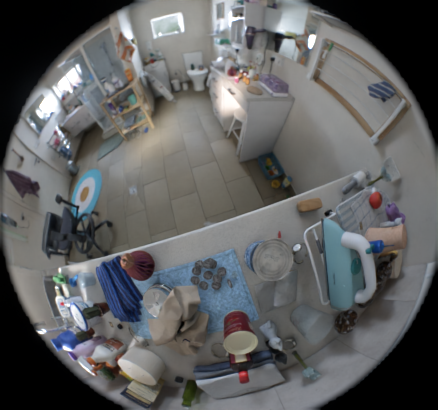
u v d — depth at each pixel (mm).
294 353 238
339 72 279
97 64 684
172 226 1280
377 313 160
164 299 273
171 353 252
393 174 264
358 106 320
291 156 1139
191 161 1490
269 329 255
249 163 1475
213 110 1634
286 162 1254
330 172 753
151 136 1645
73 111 1122
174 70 1716
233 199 1353
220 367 211
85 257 1148
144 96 1360
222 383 155
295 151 1054
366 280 145
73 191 1441
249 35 457
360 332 157
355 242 184
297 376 145
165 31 790
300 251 352
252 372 169
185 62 1526
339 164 648
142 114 1603
